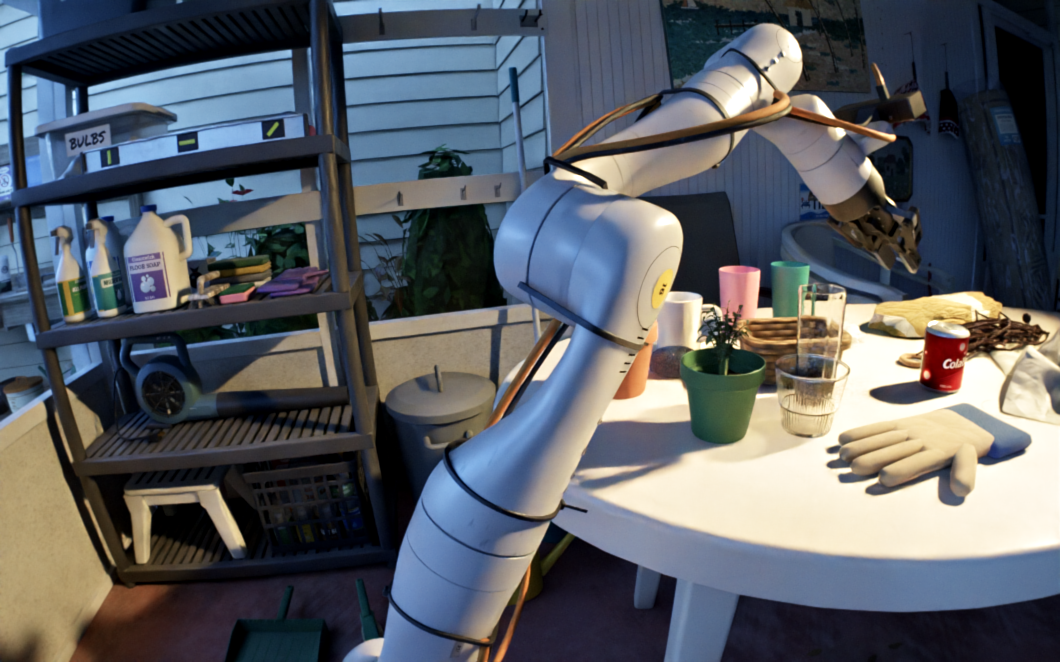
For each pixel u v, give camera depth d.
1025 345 0.741
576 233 0.297
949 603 0.330
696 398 0.571
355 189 1.537
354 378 1.248
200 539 1.381
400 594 0.331
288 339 1.600
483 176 1.624
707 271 1.792
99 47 1.015
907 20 1.922
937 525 0.368
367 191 1.547
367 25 1.432
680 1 1.640
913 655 0.867
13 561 0.821
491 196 1.644
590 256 0.290
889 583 0.348
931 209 2.176
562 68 1.613
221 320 1.137
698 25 1.674
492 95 2.431
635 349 0.318
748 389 0.539
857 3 1.811
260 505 1.331
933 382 0.619
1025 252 1.849
